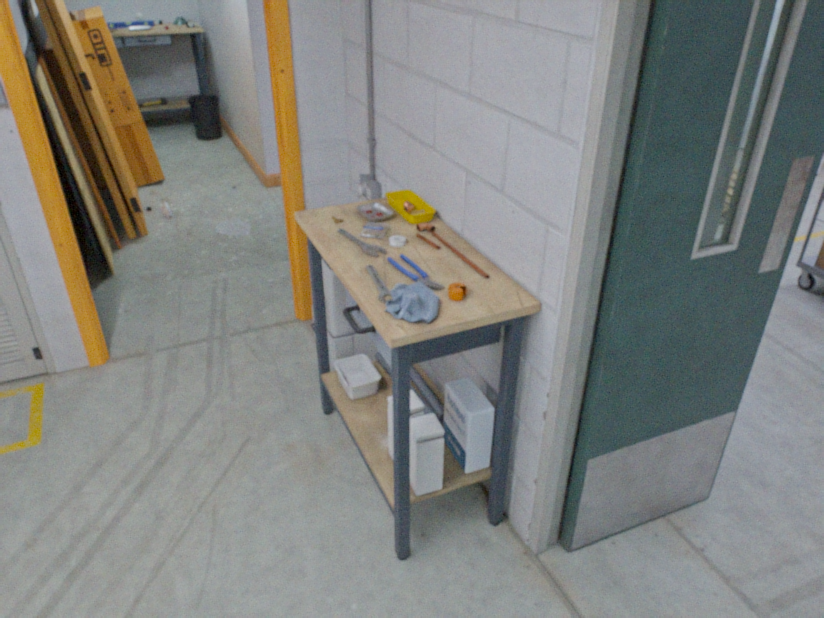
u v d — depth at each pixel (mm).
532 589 2062
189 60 6626
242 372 3028
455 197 2157
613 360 1786
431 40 2083
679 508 2328
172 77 6636
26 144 2520
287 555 2165
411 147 2401
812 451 2604
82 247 3905
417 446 1989
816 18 1489
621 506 2163
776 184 1706
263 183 5101
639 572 2118
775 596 2046
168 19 6379
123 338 3264
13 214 2632
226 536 2230
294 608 2000
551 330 1793
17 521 2279
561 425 1895
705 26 1378
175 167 5466
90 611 1987
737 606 2016
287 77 2801
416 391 2502
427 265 1992
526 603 2020
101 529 2252
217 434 2666
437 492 2119
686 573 2116
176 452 2576
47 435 2655
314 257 2389
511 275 1935
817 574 2116
